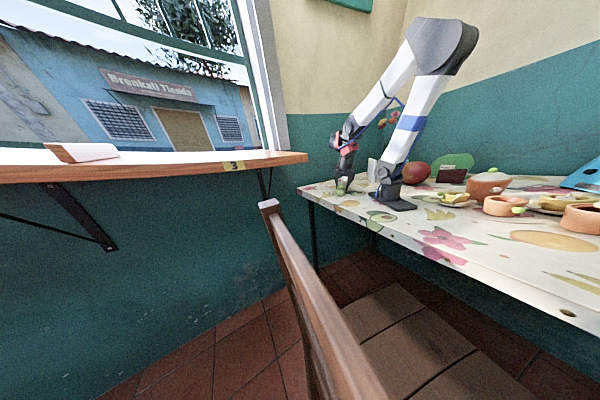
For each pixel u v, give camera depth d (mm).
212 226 839
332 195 752
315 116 911
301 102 855
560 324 856
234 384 822
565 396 811
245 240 947
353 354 102
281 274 1167
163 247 781
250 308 1108
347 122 623
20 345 725
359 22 888
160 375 901
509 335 960
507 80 767
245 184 845
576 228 409
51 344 756
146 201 705
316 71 849
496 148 812
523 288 304
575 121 692
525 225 441
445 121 916
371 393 90
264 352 898
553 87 707
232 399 788
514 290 312
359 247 1534
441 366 458
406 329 520
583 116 682
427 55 432
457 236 409
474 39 435
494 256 350
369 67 982
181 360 932
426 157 1011
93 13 618
